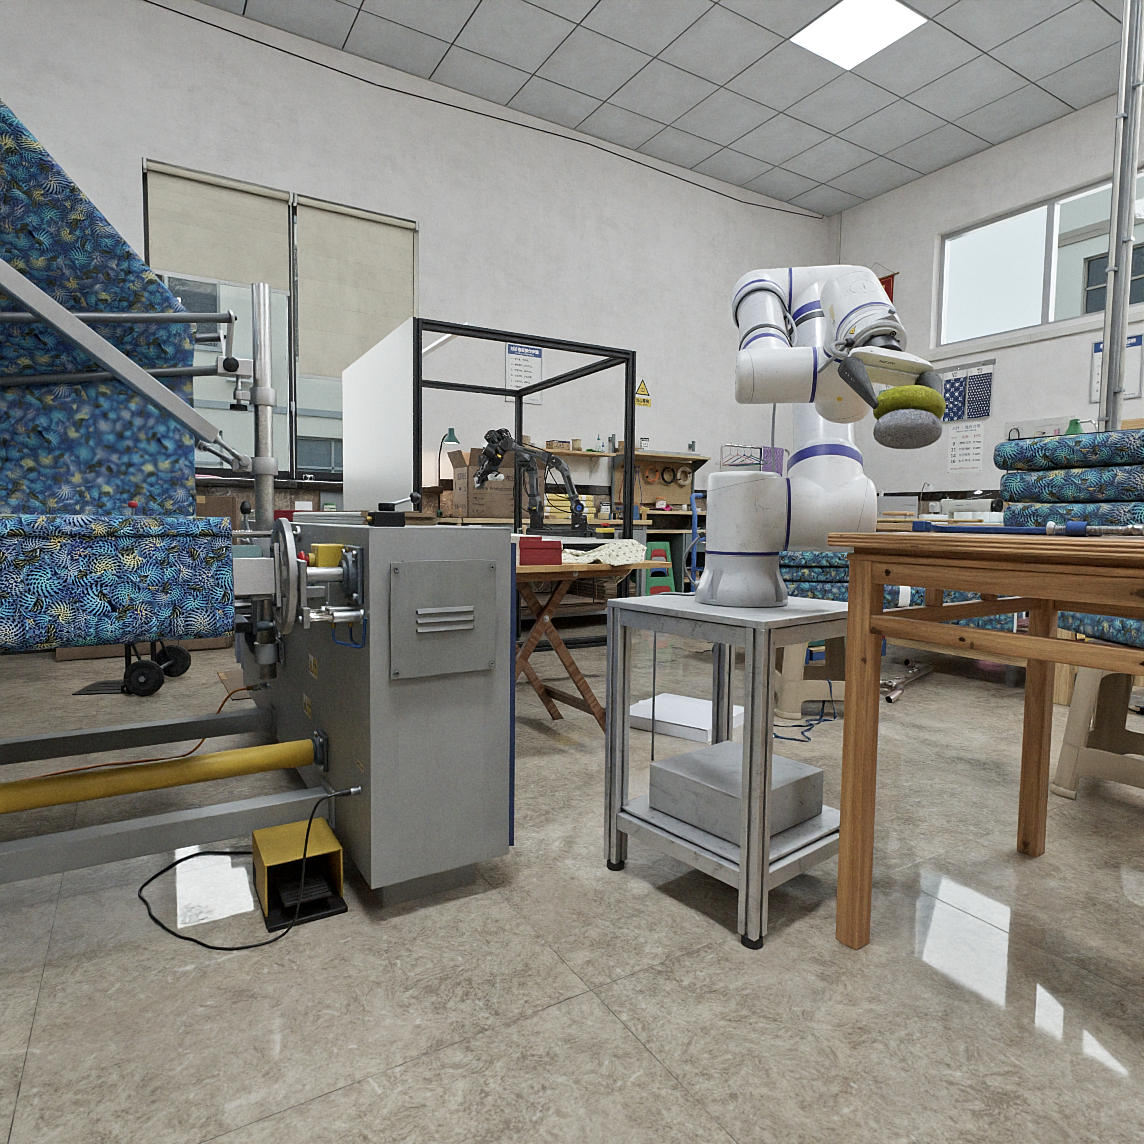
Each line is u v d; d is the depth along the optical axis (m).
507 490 4.953
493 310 5.436
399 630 1.369
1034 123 5.528
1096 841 1.817
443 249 5.205
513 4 4.318
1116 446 1.431
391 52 4.777
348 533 1.477
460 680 1.459
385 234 5.021
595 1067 1.047
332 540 1.600
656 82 5.068
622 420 6.111
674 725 2.656
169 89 4.273
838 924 1.367
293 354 4.826
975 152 5.969
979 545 1.101
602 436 6.016
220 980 1.232
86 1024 1.122
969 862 1.696
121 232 4.194
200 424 1.893
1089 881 1.612
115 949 1.316
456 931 1.387
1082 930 1.417
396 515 1.395
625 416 3.540
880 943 1.364
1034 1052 1.087
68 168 4.047
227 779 2.171
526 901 1.499
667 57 4.794
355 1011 1.159
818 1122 0.955
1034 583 1.067
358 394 3.782
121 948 1.319
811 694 2.910
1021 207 5.767
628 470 3.535
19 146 1.538
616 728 1.603
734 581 1.499
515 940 1.360
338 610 1.403
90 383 1.932
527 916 1.442
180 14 4.279
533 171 5.537
